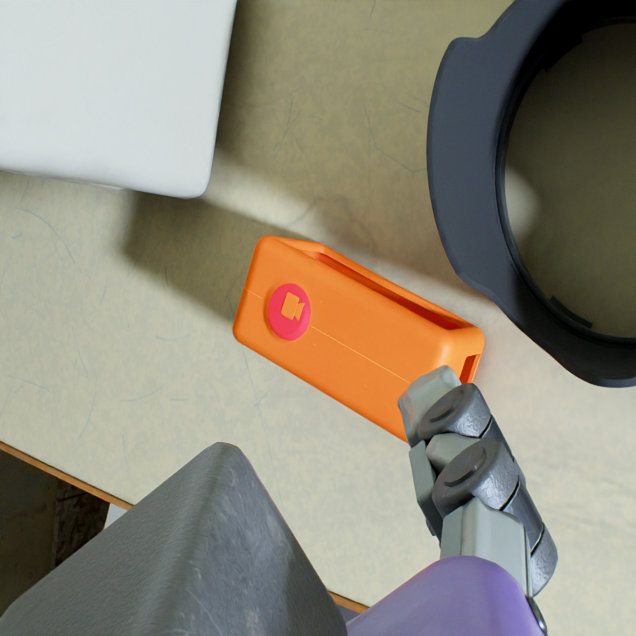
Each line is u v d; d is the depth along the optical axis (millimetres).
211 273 350
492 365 302
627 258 280
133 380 368
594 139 284
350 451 325
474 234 262
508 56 270
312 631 74
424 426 156
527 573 116
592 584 287
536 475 295
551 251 292
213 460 77
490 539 117
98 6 259
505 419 300
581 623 288
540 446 294
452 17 305
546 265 293
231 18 329
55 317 386
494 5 298
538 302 283
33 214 391
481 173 279
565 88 288
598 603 286
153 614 54
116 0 266
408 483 316
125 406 370
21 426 397
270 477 340
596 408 286
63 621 66
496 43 258
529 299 280
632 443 281
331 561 329
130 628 54
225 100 346
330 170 327
